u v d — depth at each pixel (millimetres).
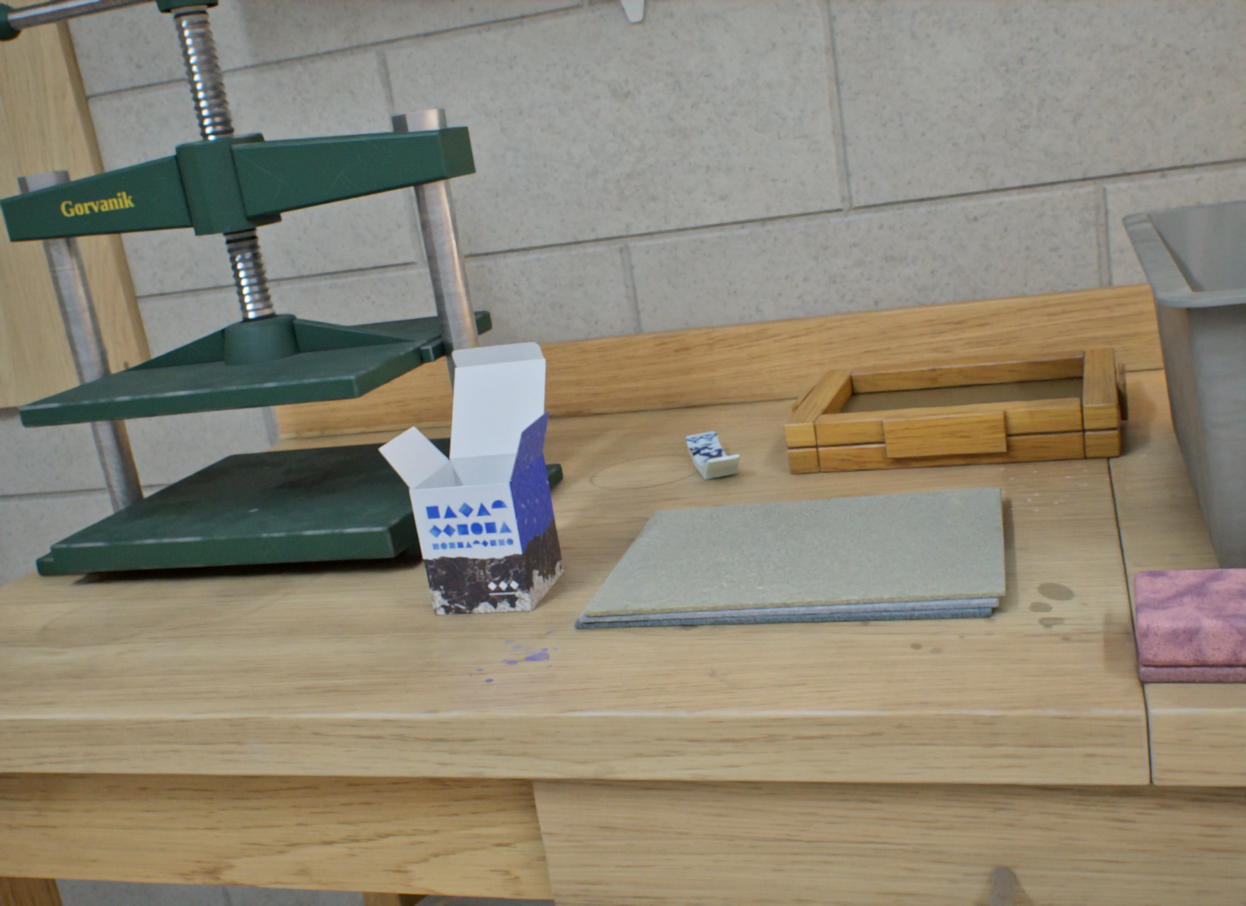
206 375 925
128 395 890
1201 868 569
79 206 957
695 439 1026
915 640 644
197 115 924
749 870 634
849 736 586
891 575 700
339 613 809
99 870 785
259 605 846
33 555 1505
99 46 1296
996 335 1109
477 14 1180
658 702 621
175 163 926
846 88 1108
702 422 1142
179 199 932
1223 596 573
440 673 694
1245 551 639
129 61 1291
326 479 1004
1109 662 591
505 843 695
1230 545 641
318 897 1529
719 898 644
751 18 1114
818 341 1154
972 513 775
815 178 1136
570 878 666
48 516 1482
